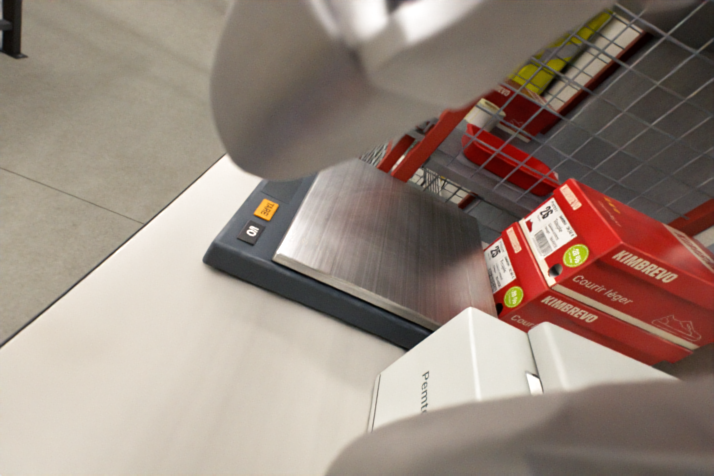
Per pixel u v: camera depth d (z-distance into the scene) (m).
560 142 1.329
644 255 0.467
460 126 1.009
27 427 0.268
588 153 1.168
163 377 0.320
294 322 0.414
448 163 0.748
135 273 0.374
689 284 0.489
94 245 1.395
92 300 0.340
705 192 0.729
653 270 0.479
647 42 1.254
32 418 0.271
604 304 0.527
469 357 0.290
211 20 3.520
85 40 2.338
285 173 0.056
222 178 0.536
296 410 0.349
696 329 0.543
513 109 1.159
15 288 1.192
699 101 0.945
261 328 0.391
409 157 0.737
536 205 0.818
